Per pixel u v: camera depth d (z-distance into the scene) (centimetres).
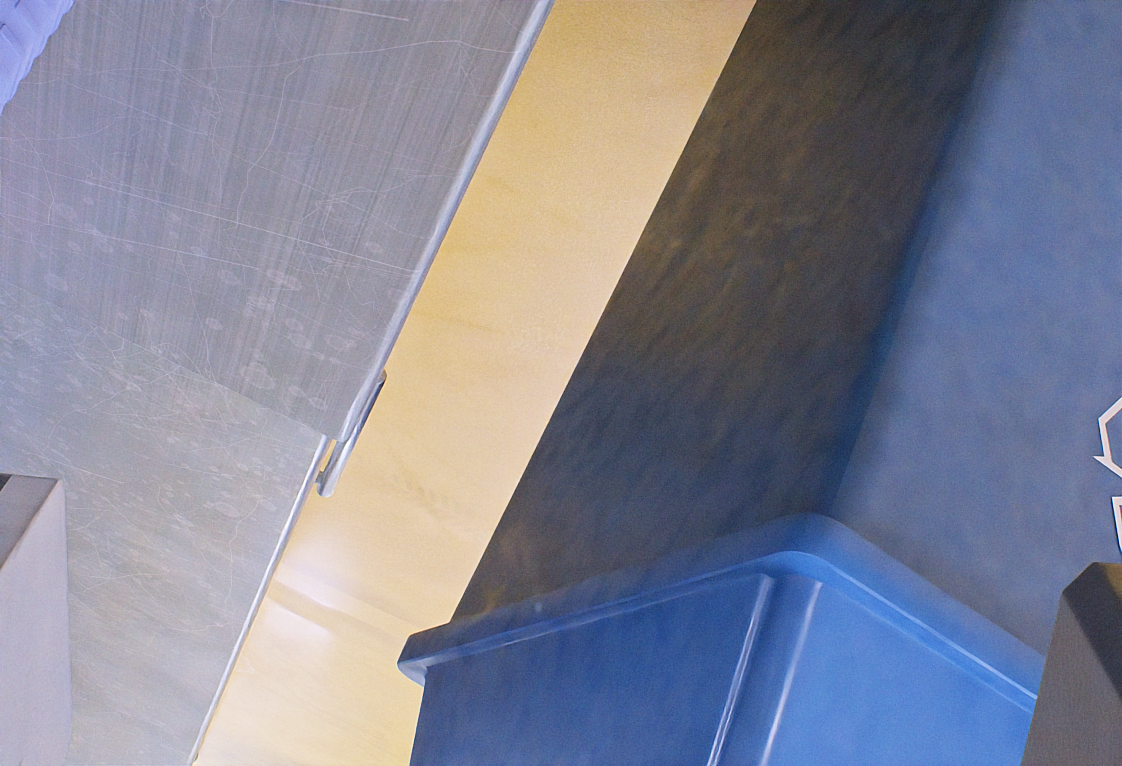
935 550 112.1
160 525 110.0
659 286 153.3
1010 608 113.9
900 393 114.1
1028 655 110.9
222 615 119.6
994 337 119.5
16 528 11.5
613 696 118.2
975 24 131.5
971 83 126.9
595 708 119.6
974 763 110.2
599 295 234.6
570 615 125.5
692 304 145.2
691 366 138.5
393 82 46.4
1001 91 126.4
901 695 108.7
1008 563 114.8
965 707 110.4
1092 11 133.8
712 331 139.1
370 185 50.7
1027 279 122.5
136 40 48.9
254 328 60.2
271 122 49.8
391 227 52.0
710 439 128.3
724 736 106.9
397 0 43.6
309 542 339.3
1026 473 117.7
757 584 109.4
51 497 12.1
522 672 130.2
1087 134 129.7
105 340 91.2
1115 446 122.4
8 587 11.1
